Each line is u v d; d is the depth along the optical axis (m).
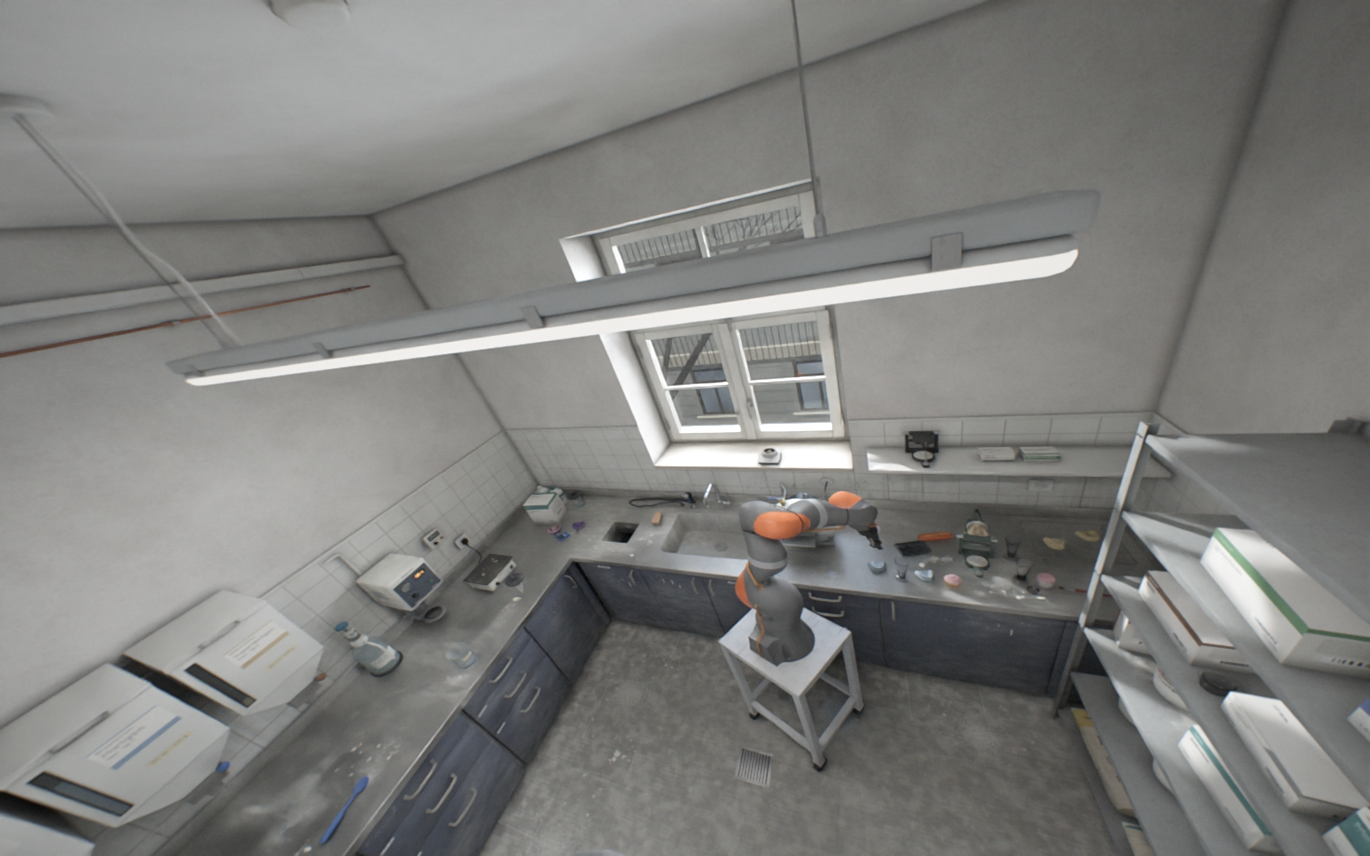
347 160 1.355
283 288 1.922
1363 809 0.747
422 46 0.811
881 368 1.929
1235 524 1.148
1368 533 0.757
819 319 2.167
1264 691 1.049
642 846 1.836
